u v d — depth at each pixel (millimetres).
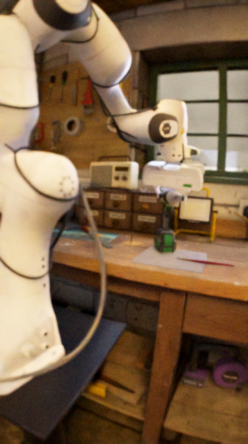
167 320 682
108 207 1213
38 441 437
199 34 1096
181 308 660
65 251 785
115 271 702
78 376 371
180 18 1122
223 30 1039
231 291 566
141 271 666
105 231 1146
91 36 404
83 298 1601
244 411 764
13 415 268
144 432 771
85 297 1592
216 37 1061
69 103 1462
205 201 1039
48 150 1569
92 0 1328
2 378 307
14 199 334
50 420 271
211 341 1257
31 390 324
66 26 324
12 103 322
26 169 323
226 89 1258
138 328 1454
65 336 487
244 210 1066
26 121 355
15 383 324
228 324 614
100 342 477
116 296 1503
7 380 305
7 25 285
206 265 703
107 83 510
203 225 1199
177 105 629
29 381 343
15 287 380
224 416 753
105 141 1381
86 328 526
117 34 430
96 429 871
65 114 1483
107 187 1259
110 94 591
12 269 370
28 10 299
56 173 329
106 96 589
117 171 1220
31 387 330
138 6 1213
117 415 962
